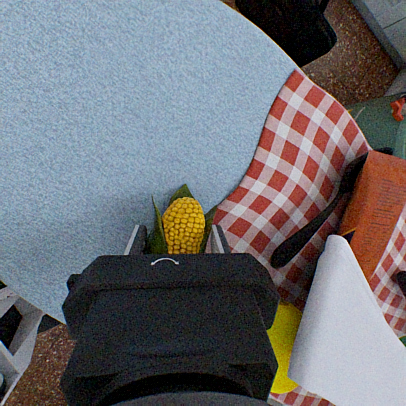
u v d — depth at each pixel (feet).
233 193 0.802
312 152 0.872
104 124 0.663
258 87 0.769
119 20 0.625
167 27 0.660
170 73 0.686
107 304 0.354
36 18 0.576
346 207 0.900
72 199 0.677
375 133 2.417
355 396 0.633
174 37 0.670
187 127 0.730
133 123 0.684
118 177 0.701
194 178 0.767
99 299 0.361
